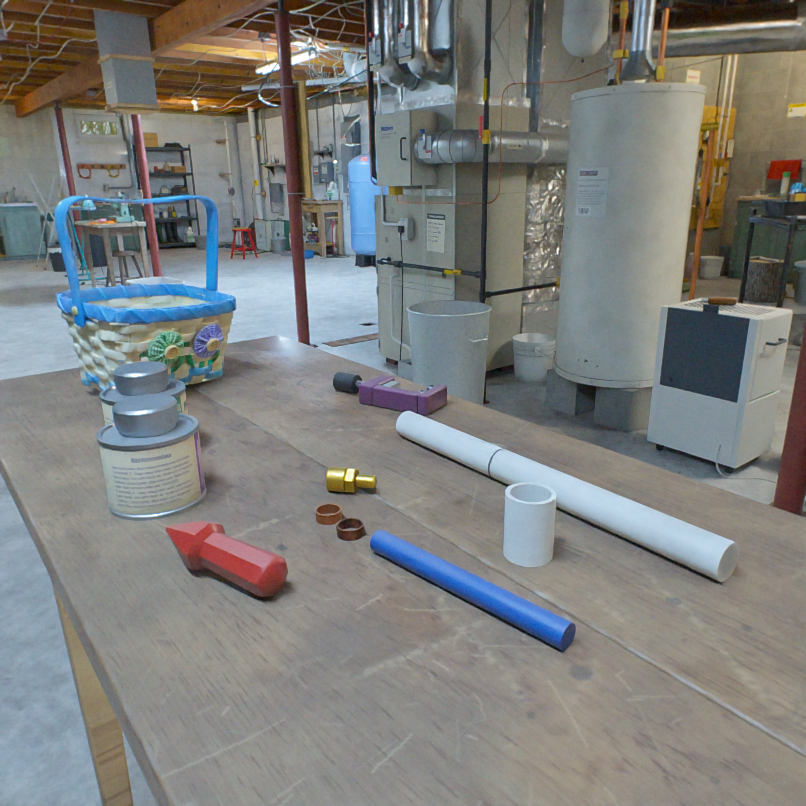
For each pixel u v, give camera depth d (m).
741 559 0.443
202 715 0.321
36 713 1.472
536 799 0.275
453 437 0.599
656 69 2.758
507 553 0.446
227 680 0.343
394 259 3.976
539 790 0.279
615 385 2.999
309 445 0.650
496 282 3.784
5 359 4.536
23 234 10.780
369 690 0.334
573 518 0.500
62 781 1.303
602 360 2.990
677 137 2.684
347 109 9.994
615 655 0.356
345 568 0.441
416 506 0.523
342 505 0.527
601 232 2.838
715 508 0.512
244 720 0.317
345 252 10.841
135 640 0.375
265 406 0.767
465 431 0.679
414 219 3.752
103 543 0.478
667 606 0.396
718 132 7.238
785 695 0.327
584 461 0.601
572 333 3.067
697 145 2.786
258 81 8.950
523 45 3.509
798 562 0.439
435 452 0.627
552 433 0.669
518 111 3.575
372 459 0.614
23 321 5.828
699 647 0.361
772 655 0.355
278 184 11.963
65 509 0.529
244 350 1.030
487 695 0.330
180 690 0.337
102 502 0.540
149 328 0.738
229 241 13.433
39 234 10.919
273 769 0.291
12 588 1.933
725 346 2.464
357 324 5.469
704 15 4.269
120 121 11.803
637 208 2.755
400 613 0.394
